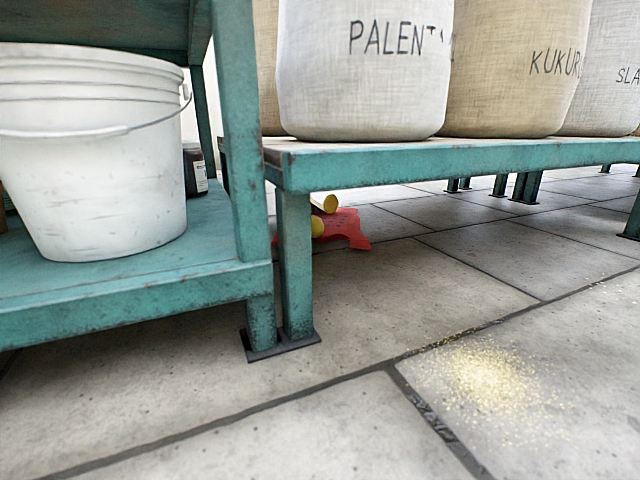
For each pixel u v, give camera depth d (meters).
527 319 0.521
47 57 0.281
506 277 0.667
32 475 0.287
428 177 0.419
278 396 0.380
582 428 0.329
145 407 0.364
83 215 0.362
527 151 0.485
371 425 0.341
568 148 0.527
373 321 0.524
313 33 0.424
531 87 0.549
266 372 0.417
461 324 0.512
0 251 0.430
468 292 0.610
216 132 2.282
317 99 0.455
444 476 0.288
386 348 0.460
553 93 0.556
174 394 0.383
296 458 0.307
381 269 0.713
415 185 1.695
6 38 0.708
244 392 0.386
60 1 0.521
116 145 0.351
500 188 1.389
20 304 0.297
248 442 0.323
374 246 0.848
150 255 0.411
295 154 0.332
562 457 0.300
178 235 0.473
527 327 0.501
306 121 0.483
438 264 0.734
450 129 0.648
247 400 0.374
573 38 0.525
